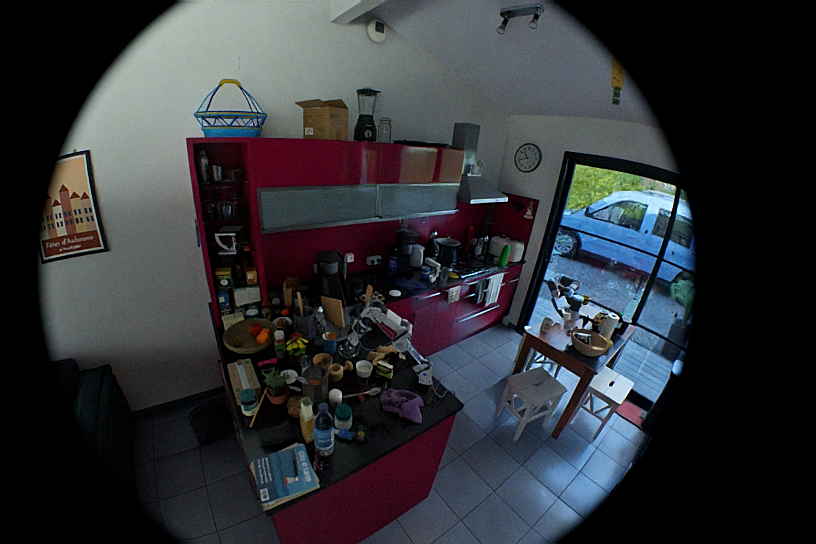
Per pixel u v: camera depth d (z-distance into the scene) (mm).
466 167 2779
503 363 2986
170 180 1676
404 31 2030
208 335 2189
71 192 1375
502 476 1863
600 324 2209
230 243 1726
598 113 2247
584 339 1962
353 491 1154
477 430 2226
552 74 1953
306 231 2307
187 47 1439
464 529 1545
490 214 3377
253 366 1526
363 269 2778
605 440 2071
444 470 1913
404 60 2188
